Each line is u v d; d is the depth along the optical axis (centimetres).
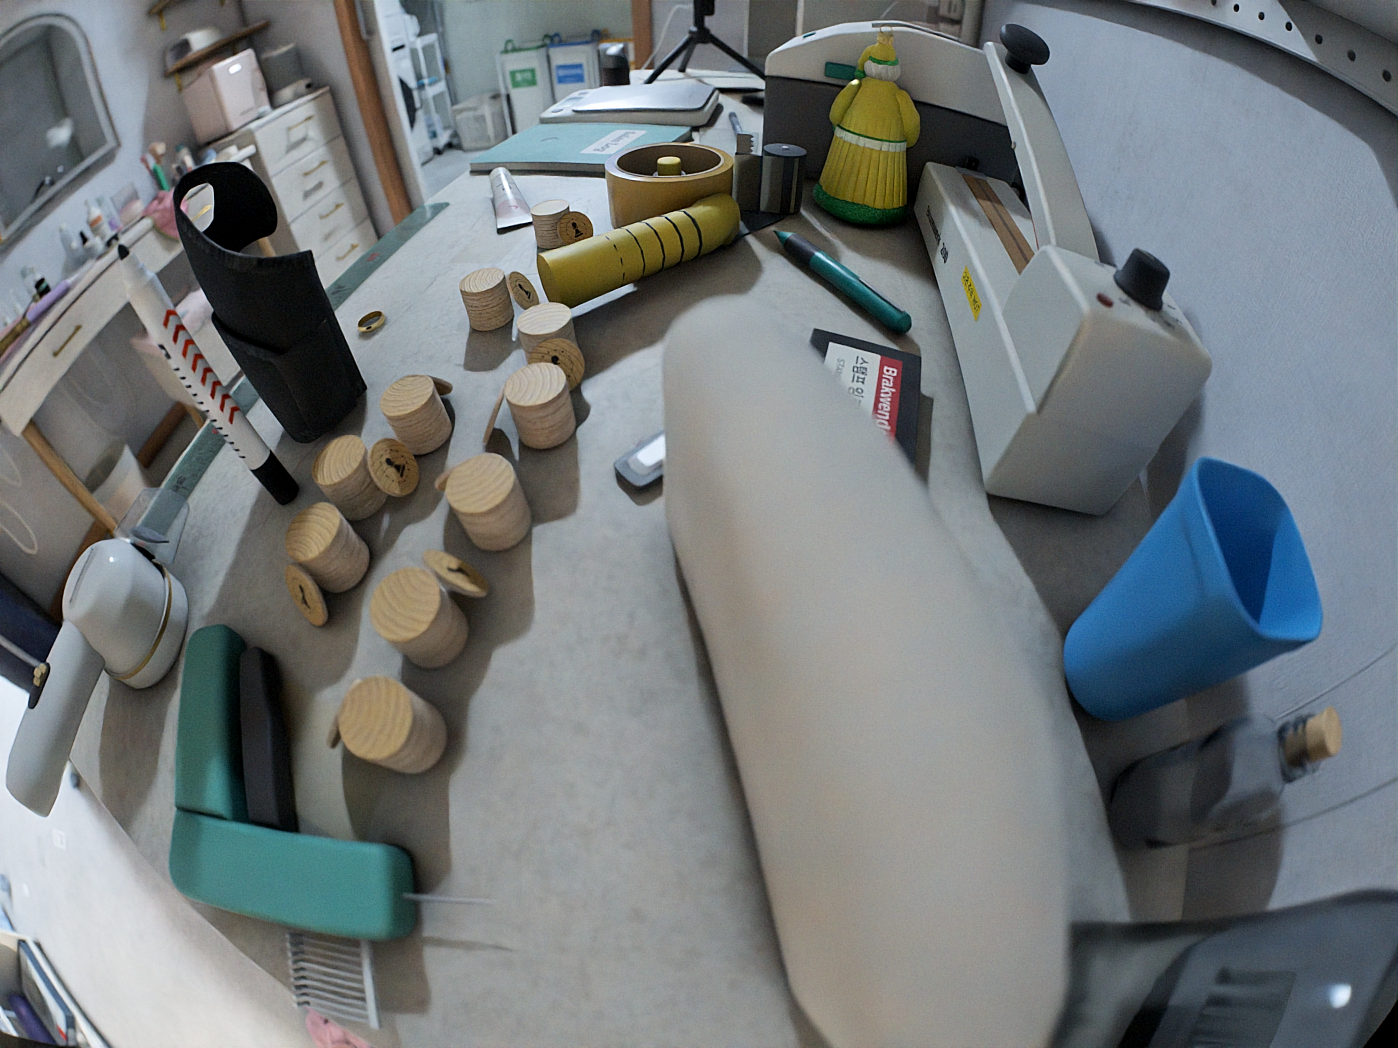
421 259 37.6
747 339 11.6
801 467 8.8
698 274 33.8
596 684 18.5
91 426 101.1
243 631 19.3
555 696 18.2
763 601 9.4
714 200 32.6
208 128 100.0
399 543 22.1
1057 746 15.9
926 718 6.2
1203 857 12.0
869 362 26.1
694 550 15.8
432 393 23.6
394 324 32.2
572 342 27.4
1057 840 5.3
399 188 162.5
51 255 68.1
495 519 20.1
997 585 20.2
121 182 84.4
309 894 11.5
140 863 58.1
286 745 16.0
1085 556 20.7
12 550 71.5
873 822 6.3
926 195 35.5
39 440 64.5
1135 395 15.7
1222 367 17.8
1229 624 8.8
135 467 102.8
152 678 16.8
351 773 16.1
